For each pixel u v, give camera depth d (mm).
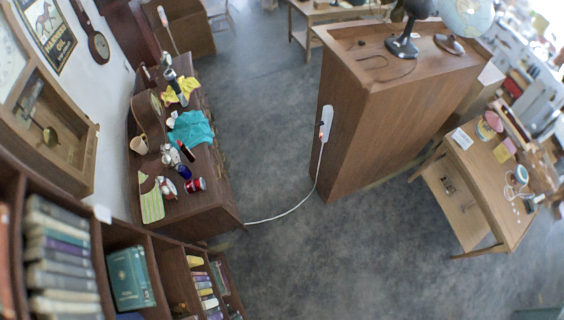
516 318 1042
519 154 1237
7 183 191
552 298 1044
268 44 3095
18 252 142
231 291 1433
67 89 672
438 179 1782
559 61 2428
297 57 2921
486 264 1519
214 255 1482
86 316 256
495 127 1198
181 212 965
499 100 1494
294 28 3345
